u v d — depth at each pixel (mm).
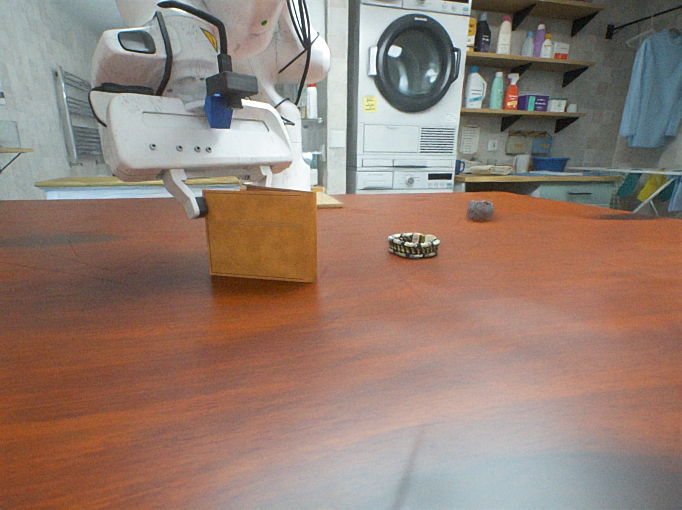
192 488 141
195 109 364
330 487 142
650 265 433
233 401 190
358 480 145
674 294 343
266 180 417
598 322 284
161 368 218
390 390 200
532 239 560
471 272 401
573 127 2941
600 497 139
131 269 399
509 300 325
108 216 719
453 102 1994
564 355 237
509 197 1103
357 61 1847
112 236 552
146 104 334
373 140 1945
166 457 155
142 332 261
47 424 173
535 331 268
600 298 332
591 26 2737
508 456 157
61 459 153
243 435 167
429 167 2063
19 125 2577
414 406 188
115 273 386
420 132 1998
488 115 2638
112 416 178
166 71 349
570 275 394
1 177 2358
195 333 261
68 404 187
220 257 376
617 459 156
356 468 150
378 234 584
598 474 149
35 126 2772
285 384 204
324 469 150
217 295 330
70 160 3287
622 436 169
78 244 503
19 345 242
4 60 2455
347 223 672
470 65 2590
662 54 2402
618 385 206
